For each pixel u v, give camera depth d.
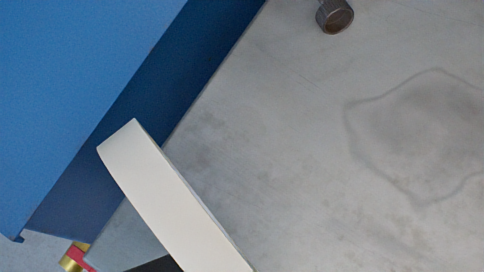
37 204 0.675
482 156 0.610
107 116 0.702
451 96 0.618
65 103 0.685
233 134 0.626
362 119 0.621
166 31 0.690
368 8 0.633
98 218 0.850
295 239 0.611
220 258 0.339
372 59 0.627
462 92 0.618
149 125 0.815
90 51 0.690
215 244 0.338
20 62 0.693
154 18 0.690
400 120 0.618
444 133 0.615
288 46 0.633
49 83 0.689
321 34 0.632
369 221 0.609
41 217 0.709
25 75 0.691
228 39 0.873
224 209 0.619
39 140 0.682
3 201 0.677
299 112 0.625
